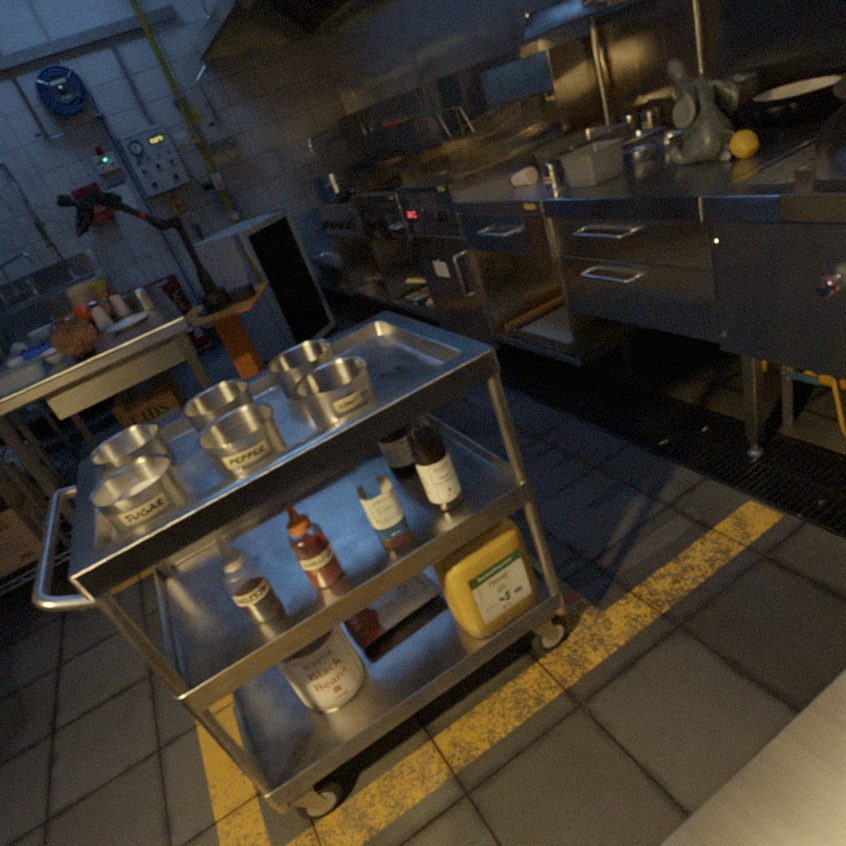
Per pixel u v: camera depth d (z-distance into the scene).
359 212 3.182
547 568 1.233
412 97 3.720
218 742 0.991
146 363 2.181
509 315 2.574
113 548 0.816
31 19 3.807
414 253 3.455
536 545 1.206
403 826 1.147
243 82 4.499
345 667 1.217
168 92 4.297
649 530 1.603
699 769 1.063
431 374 0.970
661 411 2.074
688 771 1.066
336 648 1.194
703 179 1.454
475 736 1.261
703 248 1.429
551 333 2.390
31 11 3.793
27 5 3.774
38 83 3.823
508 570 1.223
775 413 1.844
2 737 1.714
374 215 3.027
